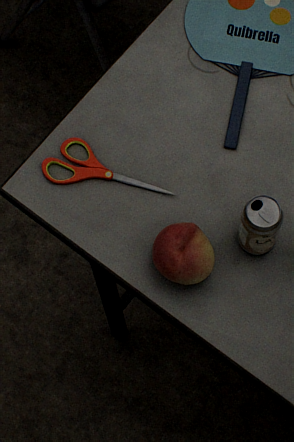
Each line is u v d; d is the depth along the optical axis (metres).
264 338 1.078
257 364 1.066
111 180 1.173
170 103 1.216
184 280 1.065
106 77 1.238
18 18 1.839
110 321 1.677
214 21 1.264
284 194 1.154
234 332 1.083
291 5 1.271
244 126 1.196
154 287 1.111
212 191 1.160
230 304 1.098
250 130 1.194
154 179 1.171
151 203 1.157
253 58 1.236
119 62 1.247
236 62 1.234
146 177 1.173
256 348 1.074
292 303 1.094
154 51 1.251
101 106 1.219
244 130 1.194
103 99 1.224
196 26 1.262
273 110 1.204
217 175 1.169
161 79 1.232
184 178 1.170
